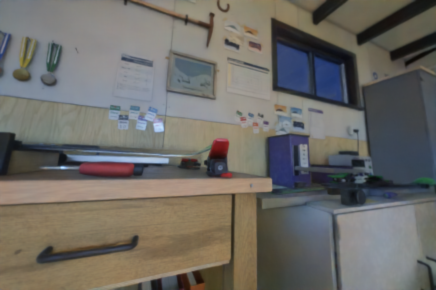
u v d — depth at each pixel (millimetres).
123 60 1025
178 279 629
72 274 298
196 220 393
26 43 860
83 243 310
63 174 370
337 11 1798
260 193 743
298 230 739
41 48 881
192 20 1215
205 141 1160
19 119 811
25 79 824
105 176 346
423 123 1510
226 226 419
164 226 365
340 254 597
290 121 1484
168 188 353
